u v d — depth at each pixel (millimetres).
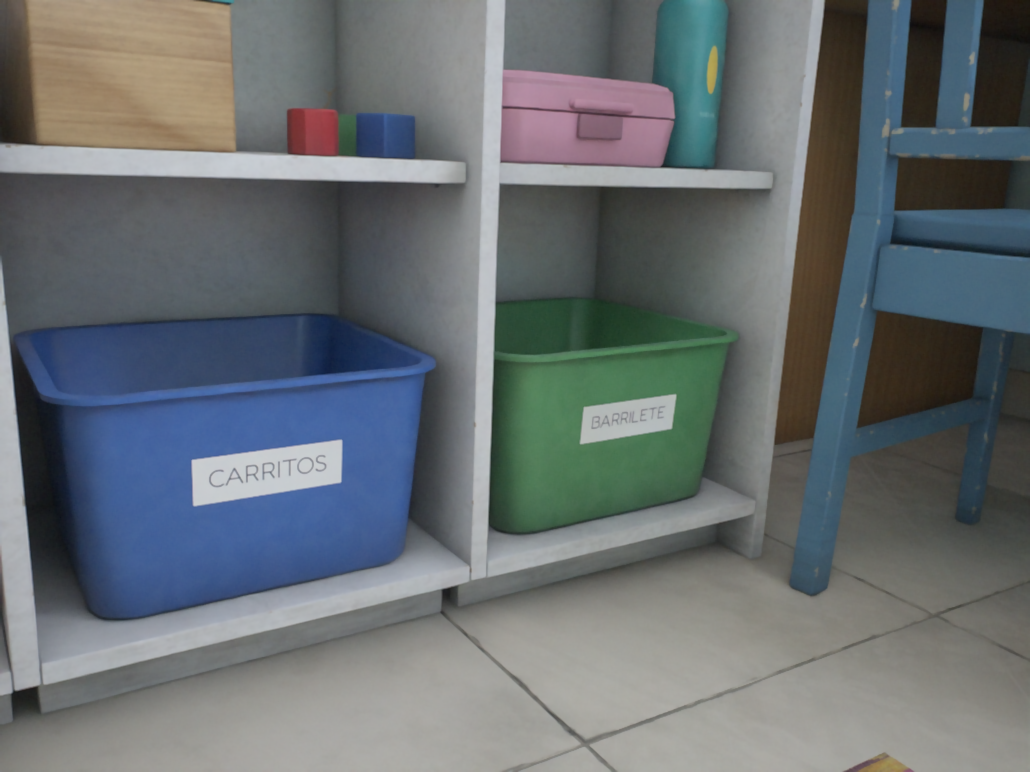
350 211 909
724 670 746
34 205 796
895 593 895
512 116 752
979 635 822
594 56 1060
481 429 740
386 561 756
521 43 1007
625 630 803
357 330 853
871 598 882
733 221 929
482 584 839
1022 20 1240
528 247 1071
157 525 643
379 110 829
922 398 1519
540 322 1068
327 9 889
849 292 833
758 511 944
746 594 879
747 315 926
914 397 1506
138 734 639
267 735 643
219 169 608
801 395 1356
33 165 551
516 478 808
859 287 825
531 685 714
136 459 621
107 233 831
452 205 731
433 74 736
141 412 613
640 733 660
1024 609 873
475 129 689
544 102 764
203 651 709
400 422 722
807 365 1348
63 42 585
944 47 741
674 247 1007
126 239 840
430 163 687
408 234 804
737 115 911
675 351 858
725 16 871
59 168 559
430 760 623
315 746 633
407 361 766
